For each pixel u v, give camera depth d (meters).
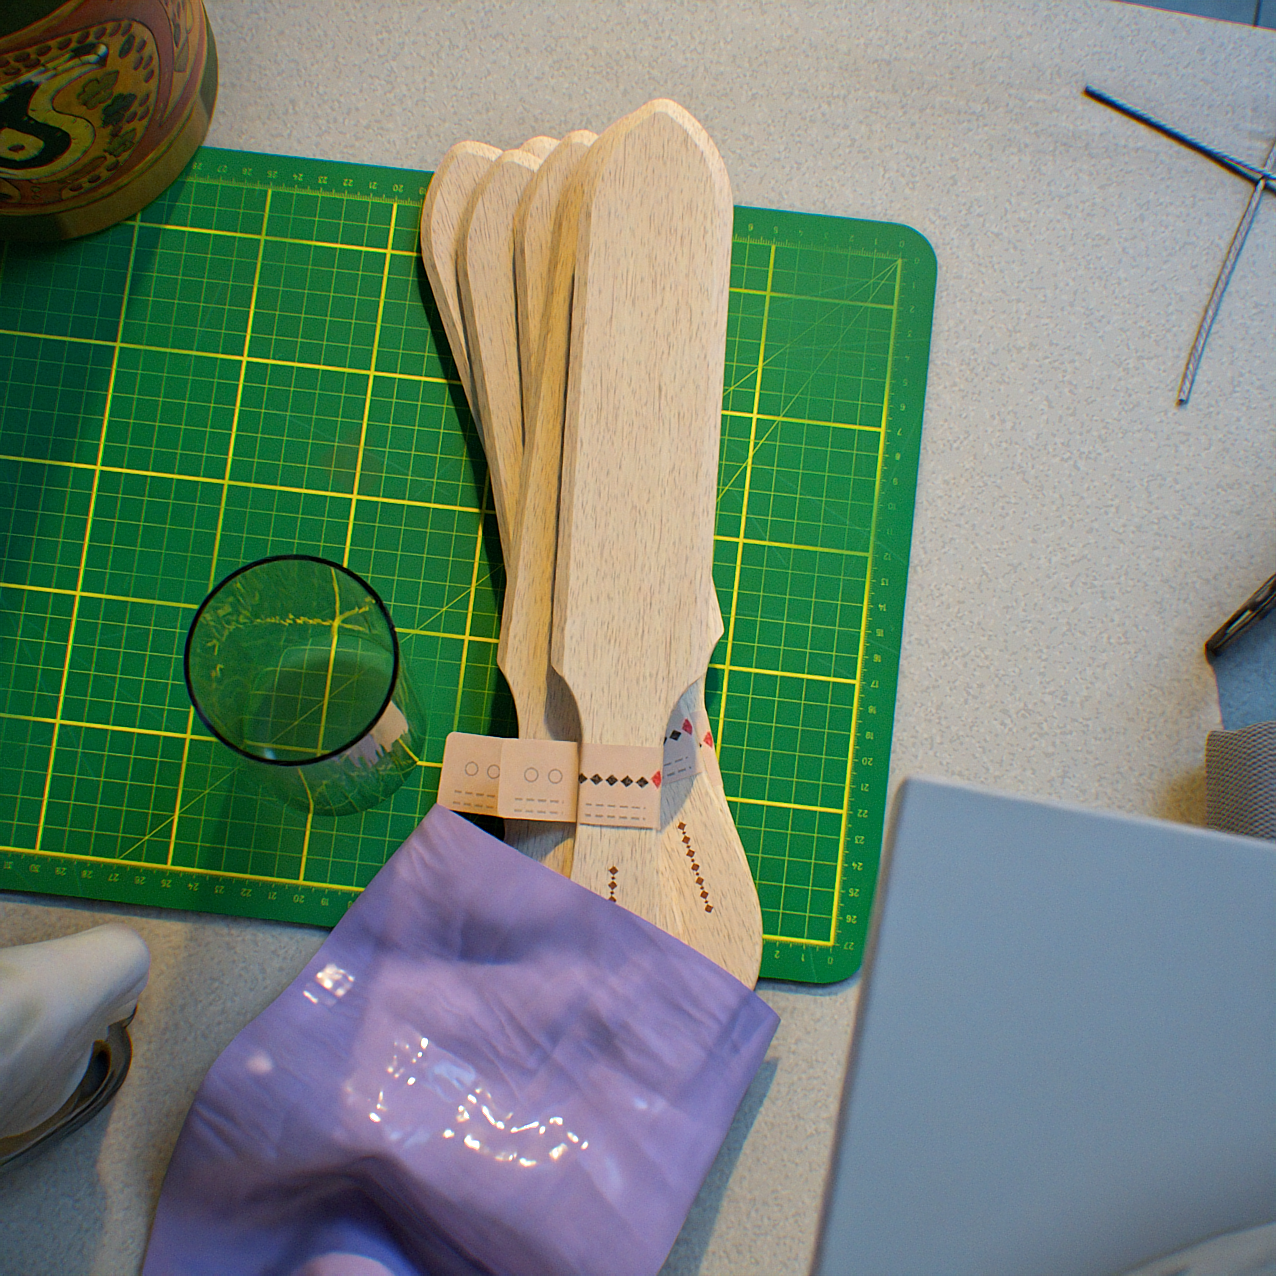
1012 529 1.030
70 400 1.037
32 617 1.020
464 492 1.030
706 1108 0.963
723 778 1.008
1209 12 2.036
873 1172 0.532
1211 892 0.543
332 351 1.041
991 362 1.044
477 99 1.064
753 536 1.027
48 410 1.036
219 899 0.999
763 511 1.029
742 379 1.039
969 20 1.072
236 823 1.004
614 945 0.960
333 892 0.999
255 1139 0.947
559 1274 0.938
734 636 1.019
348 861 1.001
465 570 1.024
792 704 1.014
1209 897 0.542
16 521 1.027
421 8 1.072
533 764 0.973
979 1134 0.533
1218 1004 0.538
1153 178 1.059
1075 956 0.540
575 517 0.972
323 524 1.027
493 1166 0.938
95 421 1.035
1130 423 1.039
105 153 0.992
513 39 1.070
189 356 1.040
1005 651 1.021
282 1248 0.972
